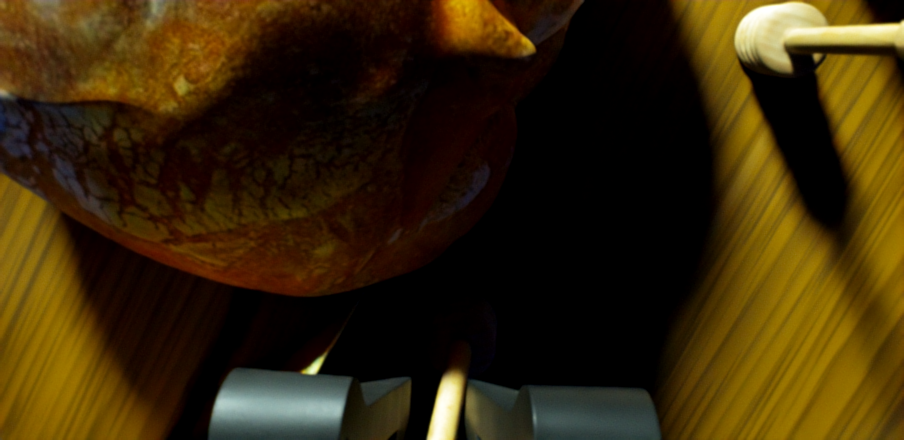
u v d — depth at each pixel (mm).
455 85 201
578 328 285
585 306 284
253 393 136
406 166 207
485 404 180
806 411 286
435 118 204
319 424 134
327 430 133
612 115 275
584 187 279
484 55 196
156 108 188
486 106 210
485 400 181
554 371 288
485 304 278
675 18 270
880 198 275
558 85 274
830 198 275
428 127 204
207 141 192
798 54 244
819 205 276
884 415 285
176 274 289
